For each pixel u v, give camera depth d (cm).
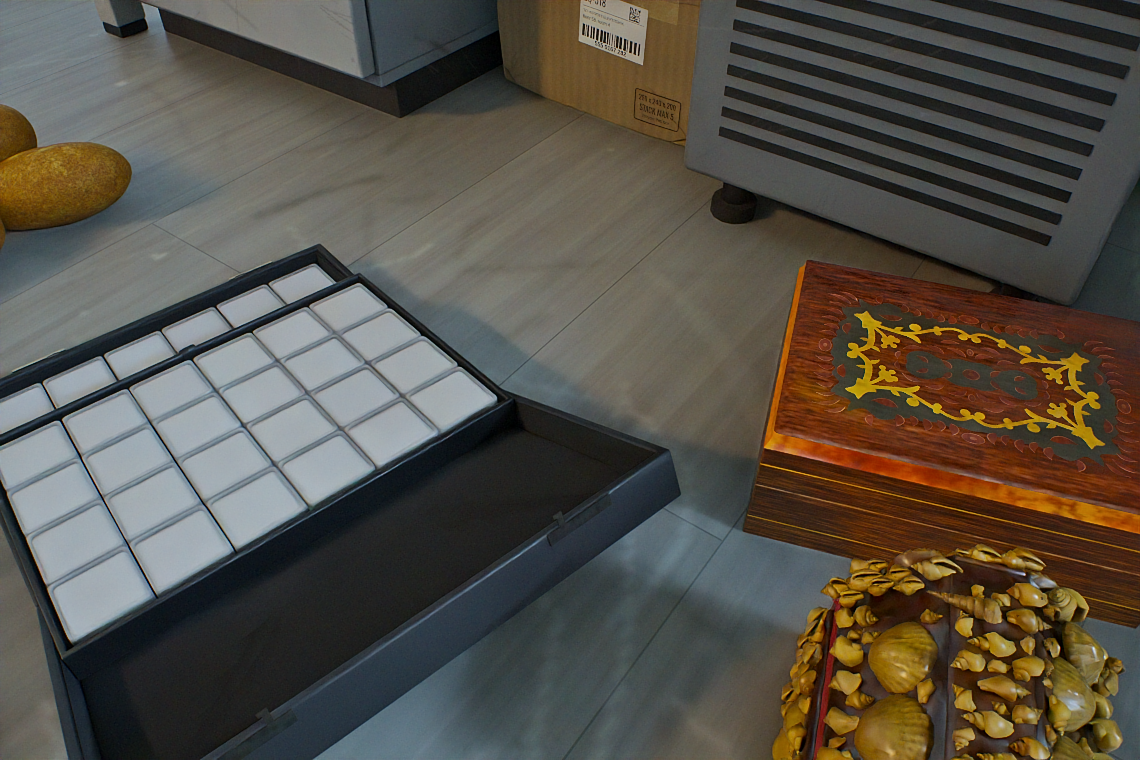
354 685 30.6
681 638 42.7
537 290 63.2
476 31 85.0
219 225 69.5
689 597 44.4
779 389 44.8
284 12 76.9
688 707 40.0
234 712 32.5
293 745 29.5
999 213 53.8
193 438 46.3
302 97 86.6
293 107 84.9
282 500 42.6
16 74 91.5
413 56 79.4
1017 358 45.7
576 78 81.8
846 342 46.6
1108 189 49.0
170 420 47.5
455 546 38.8
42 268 65.3
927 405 43.1
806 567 45.7
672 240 68.0
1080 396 43.6
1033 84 48.1
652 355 58.0
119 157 67.8
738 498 49.1
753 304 62.1
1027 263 54.6
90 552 40.5
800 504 44.4
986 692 27.4
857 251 67.0
